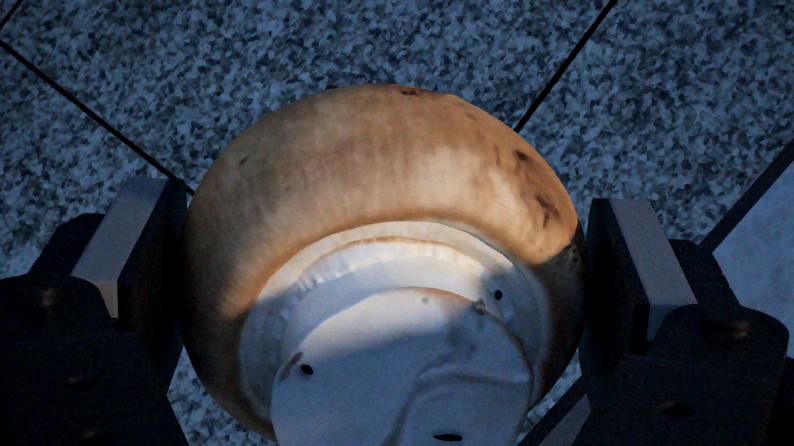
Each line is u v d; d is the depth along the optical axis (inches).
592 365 6.78
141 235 6.18
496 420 6.40
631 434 4.15
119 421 4.07
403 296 6.01
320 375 6.10
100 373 4.35
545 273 6.42
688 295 5.82
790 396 5.34
